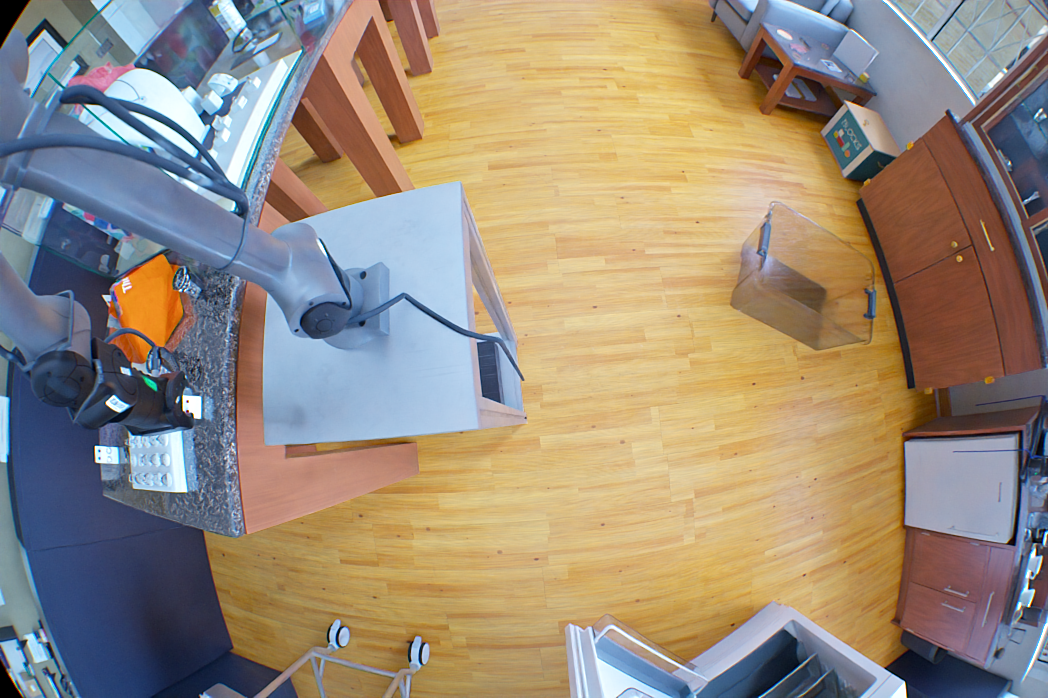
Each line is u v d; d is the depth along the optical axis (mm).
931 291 1080
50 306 85
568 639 908
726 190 1518
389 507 1246
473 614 1165
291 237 280
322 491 646
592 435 1304
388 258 419
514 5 1864
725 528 1228
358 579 1181
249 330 486
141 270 388
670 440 1299
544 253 1442
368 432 378
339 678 1065
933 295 1071
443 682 1090
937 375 1080
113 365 163
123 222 105
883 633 1050
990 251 689
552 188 1505
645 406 1324
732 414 1316
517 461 1286
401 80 1200
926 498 1029
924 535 1013
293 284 263
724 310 1398
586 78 1666
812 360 1357
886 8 830
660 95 1645
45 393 82
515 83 1655
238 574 1148
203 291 429
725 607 1157
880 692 392
